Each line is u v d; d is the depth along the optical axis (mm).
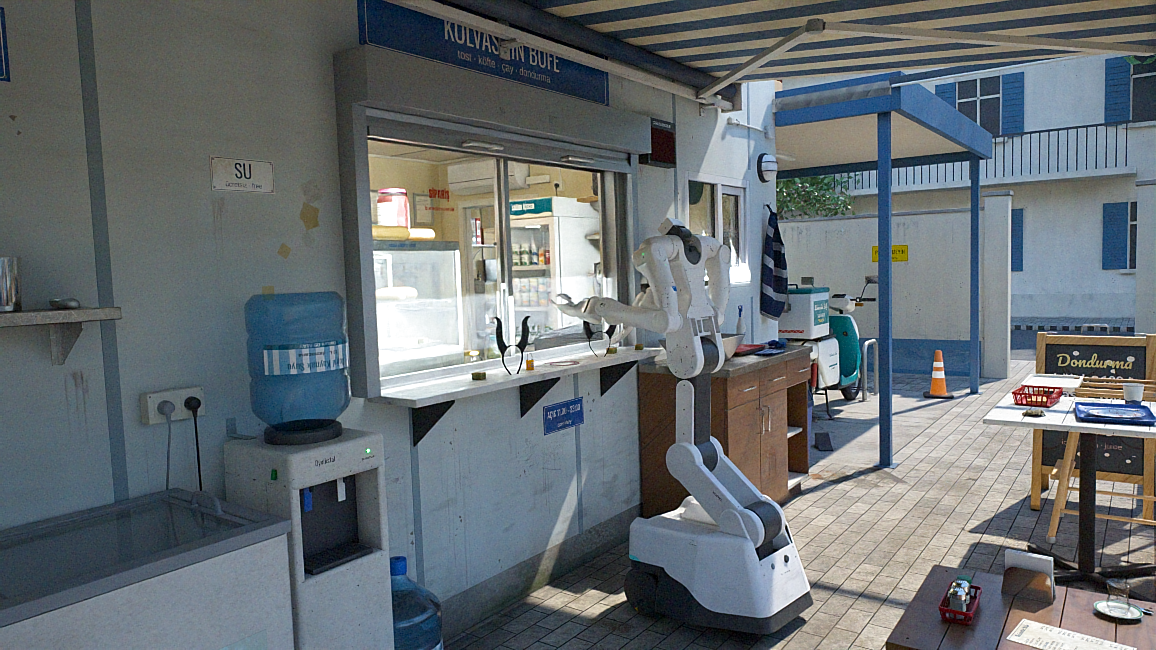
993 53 3685
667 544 3032
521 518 3346
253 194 2327
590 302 3202
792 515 4327
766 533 2953
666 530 3049
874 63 3989
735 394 3836
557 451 3542
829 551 3777
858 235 9624
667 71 4056
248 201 2314
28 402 1869
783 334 6408
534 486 3413
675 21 3307
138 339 2069
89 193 1969
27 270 1863
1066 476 3755
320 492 2208
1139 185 7909
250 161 2314
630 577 3178
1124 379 3915
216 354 2243
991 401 7450
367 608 2209
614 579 3528
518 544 3333
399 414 2793
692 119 4522
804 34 2972
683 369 3104
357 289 2562
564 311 3322
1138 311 7995
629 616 3152
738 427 3871
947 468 5171
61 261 1921
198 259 2196
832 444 5946
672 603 3001
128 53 2038
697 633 2987
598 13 3231
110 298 2011
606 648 2894
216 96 2230
